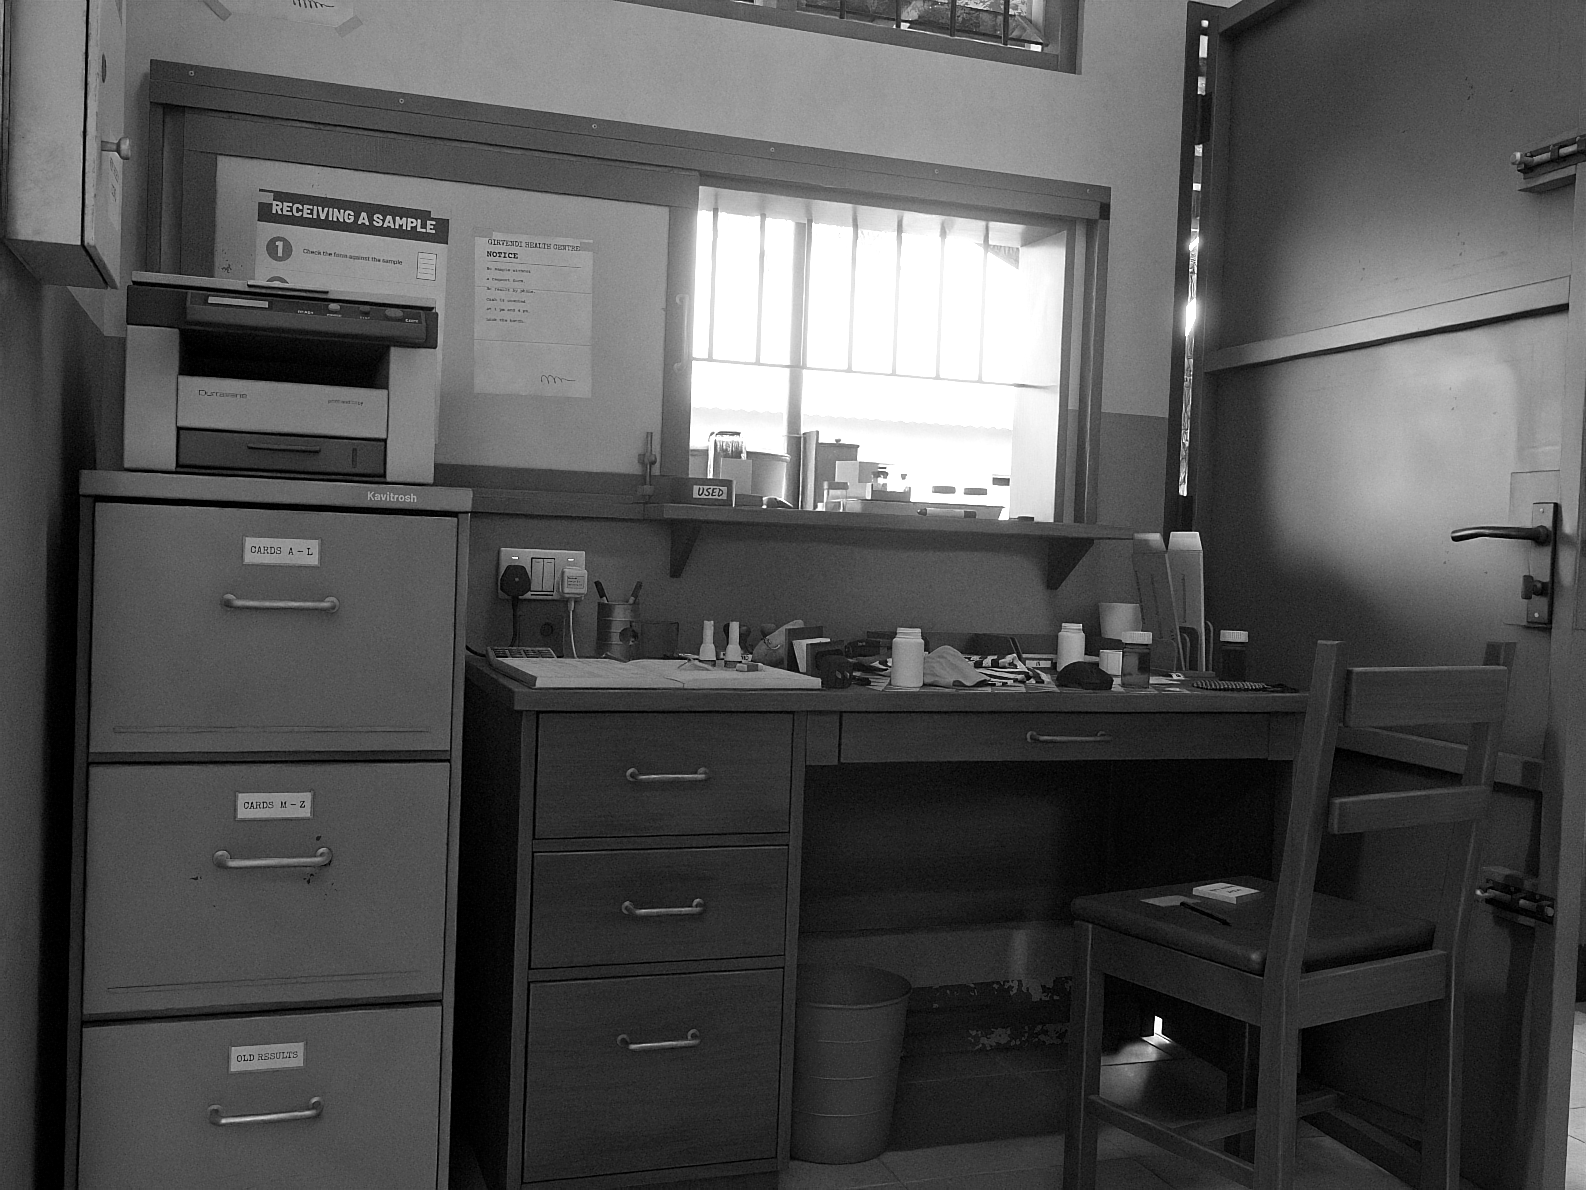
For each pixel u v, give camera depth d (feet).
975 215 9.431
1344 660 6.162
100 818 5.960
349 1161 6.331
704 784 6.916
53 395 6.000
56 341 6.044
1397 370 8.186
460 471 8.359
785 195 9.017
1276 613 9.184
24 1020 5.680
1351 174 8.612
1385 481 8.255
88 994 5.972
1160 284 9.911
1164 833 9.214
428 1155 6.438
